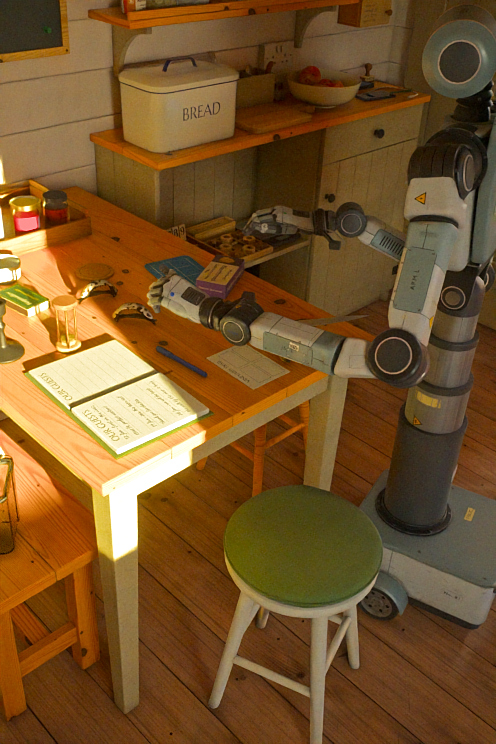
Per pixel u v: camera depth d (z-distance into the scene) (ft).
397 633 6.630
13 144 7.489
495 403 9.530
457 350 5.732
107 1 7.540
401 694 6.147
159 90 7.250
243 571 5.040
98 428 4.701
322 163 9.129
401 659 6.417
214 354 5.529
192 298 5.177
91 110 7.928
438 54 4.593
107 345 5.508
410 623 6.723
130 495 4.780
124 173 7.898
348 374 4.694
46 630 5.921
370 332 10.817
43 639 5.832
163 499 7.860
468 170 4.572
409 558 6.422
